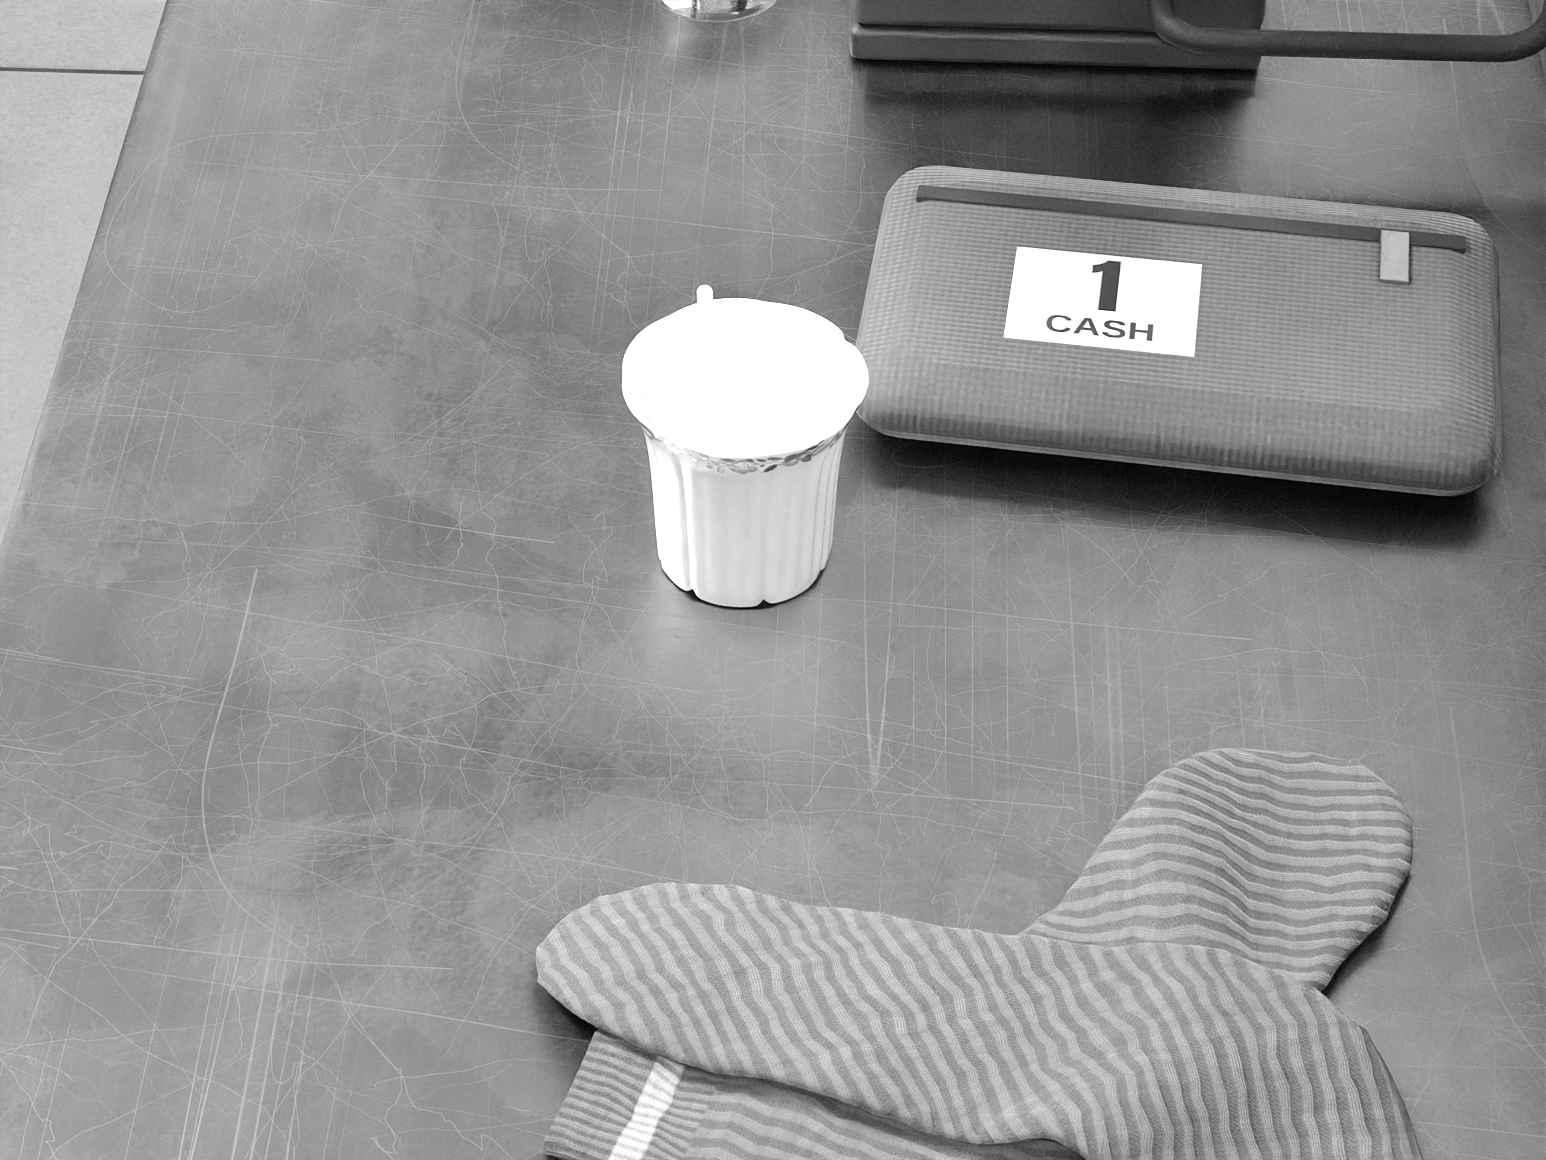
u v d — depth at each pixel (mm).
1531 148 1103
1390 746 909
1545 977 848
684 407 973
